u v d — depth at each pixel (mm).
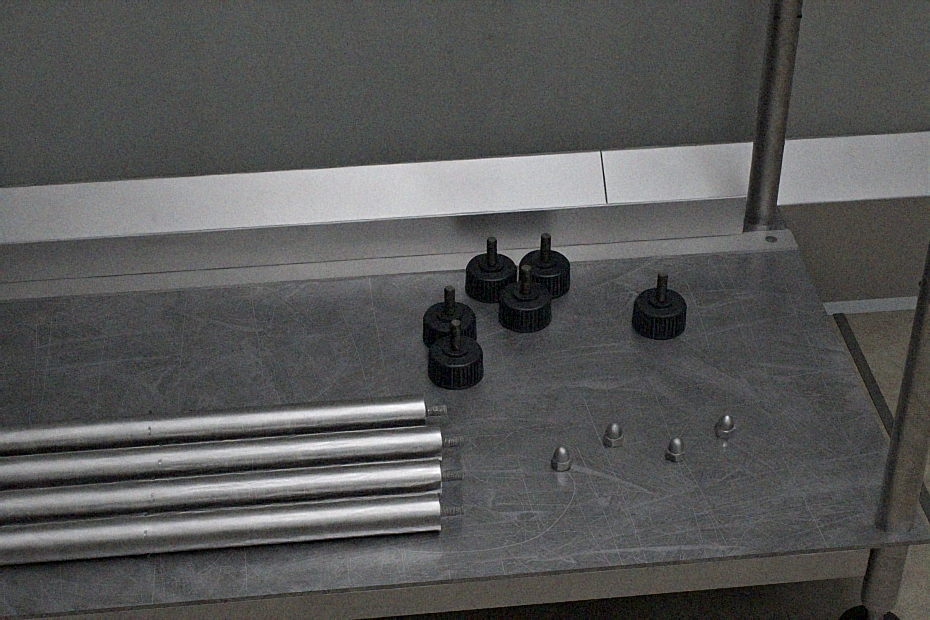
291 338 1337
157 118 1435
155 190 1461
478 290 1370
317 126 1457
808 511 1188
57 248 1373
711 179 1500
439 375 1285
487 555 1155
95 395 1283
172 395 1283
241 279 1391
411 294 1381
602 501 1196
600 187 1491
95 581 1135
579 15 1424
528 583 1148
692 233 1436
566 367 1310
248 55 1410
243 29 1396
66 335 1339
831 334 1342
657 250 1424
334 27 1404
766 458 1230
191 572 1142
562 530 1173
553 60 1446
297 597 1131
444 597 1147
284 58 1416
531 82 1456
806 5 1442
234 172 1472
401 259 1413
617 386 1292
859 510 1189
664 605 1288
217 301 1373
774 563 1164
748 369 1308
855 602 1291
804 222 1512
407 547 1160
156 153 1455
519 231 1415
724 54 1461
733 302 1374
